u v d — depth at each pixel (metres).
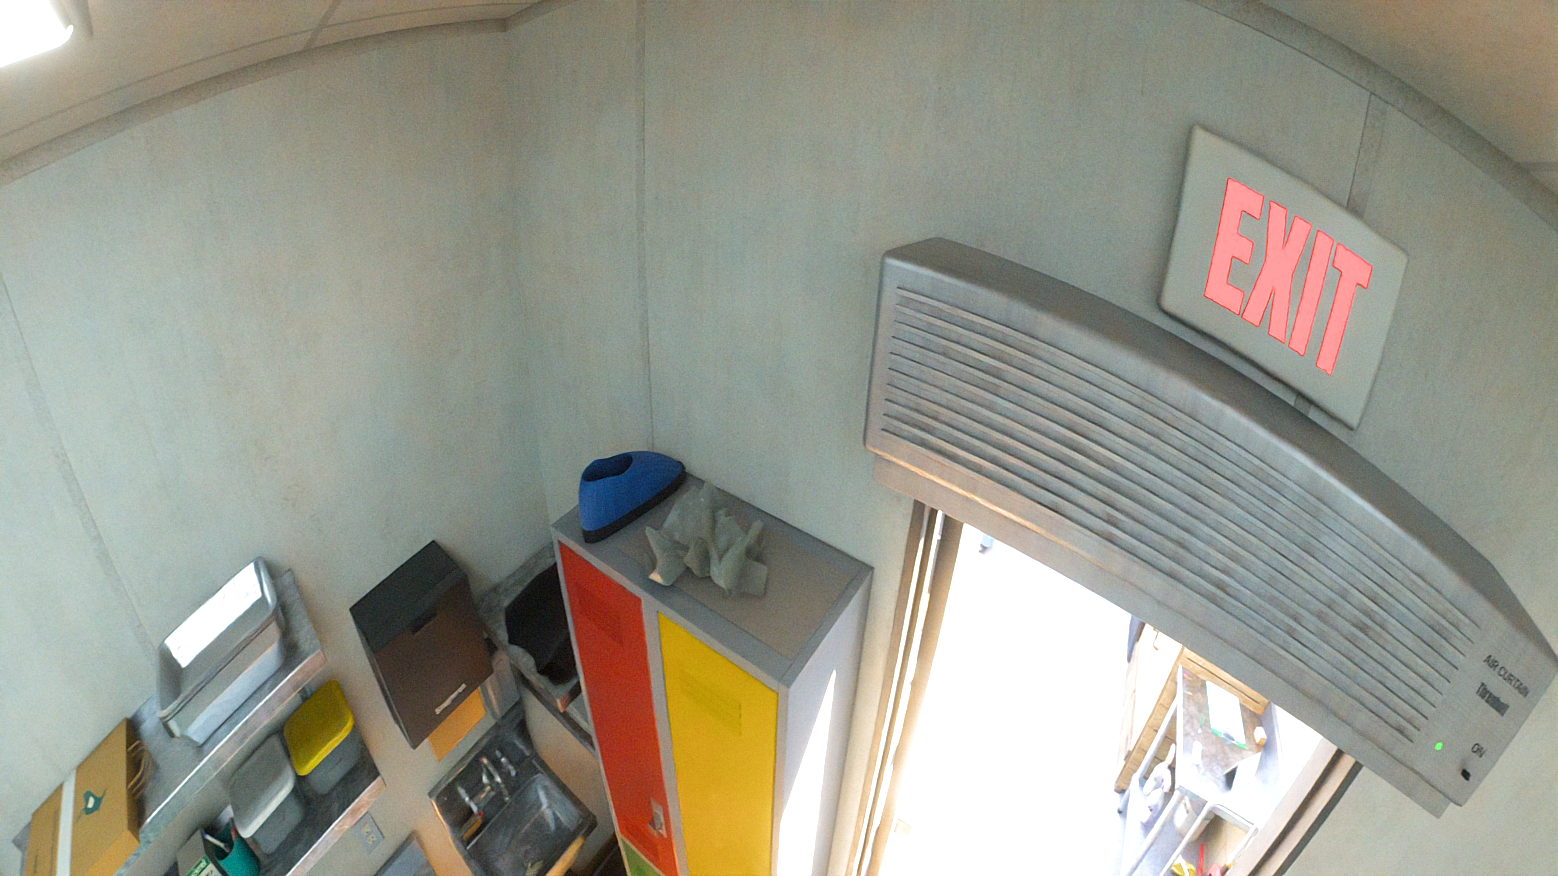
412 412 1.141
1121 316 0.563
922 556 1.020
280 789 0.835
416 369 1.113
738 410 1.075
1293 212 0.394
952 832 2.808
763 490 1.125
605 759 1.402
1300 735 1.788
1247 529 0.457
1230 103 0.413
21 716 0.337
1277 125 0.386
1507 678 0.266
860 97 0.685
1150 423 0.487
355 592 1.117
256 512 0.814
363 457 1.047
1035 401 0.551
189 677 0.662
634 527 1.078
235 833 0.741
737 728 0.963
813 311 0.893
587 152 0.995
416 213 0.962
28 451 0.309
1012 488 0.613
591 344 1.239
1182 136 0.470
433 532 1.304
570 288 1.200
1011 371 0.553
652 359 1.147
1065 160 0.575
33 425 0.310
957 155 0.654
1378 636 0.381
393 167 0.864
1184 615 0.542
